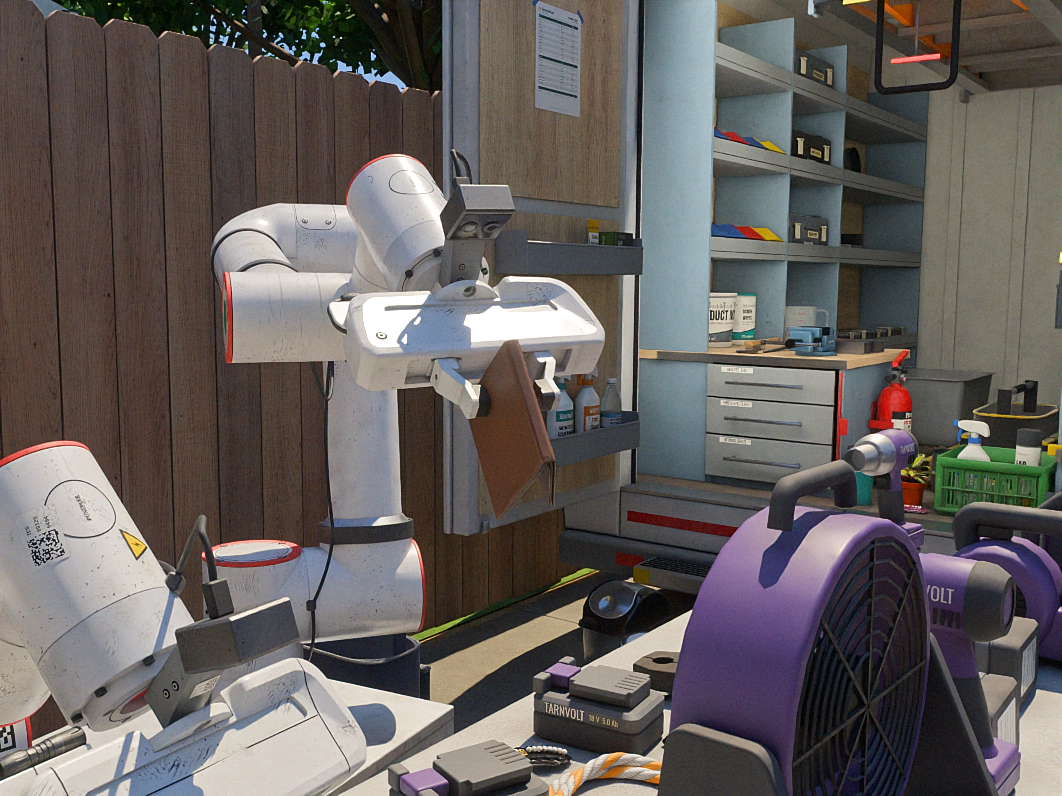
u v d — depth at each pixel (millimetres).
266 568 1228
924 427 4378
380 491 1295
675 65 3474
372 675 2672
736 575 635
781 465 3326
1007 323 5134
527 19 2792
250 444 2878
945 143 5238
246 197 2809
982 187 5155
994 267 5154
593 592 2910
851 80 5213
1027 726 1107
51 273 2391
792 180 4199
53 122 2367
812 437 3304
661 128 3524
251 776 557
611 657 1301
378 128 3182
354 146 3109
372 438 1293
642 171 3580
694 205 3477
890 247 5411
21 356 2349
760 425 3404
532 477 691
